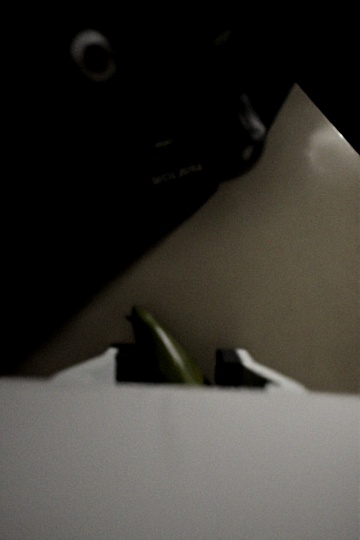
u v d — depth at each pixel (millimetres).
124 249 130
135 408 51
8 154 69
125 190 115
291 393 60
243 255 131
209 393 58
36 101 59
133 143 87
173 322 121
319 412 52
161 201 138
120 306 123
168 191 140
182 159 109
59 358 115
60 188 94
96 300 123
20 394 54
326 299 126
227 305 124
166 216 136
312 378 116
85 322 120
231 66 72
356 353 119
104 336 119
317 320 123
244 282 127
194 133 78
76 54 52
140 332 99
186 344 119
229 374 93
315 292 127
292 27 68
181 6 53
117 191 114
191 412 50
